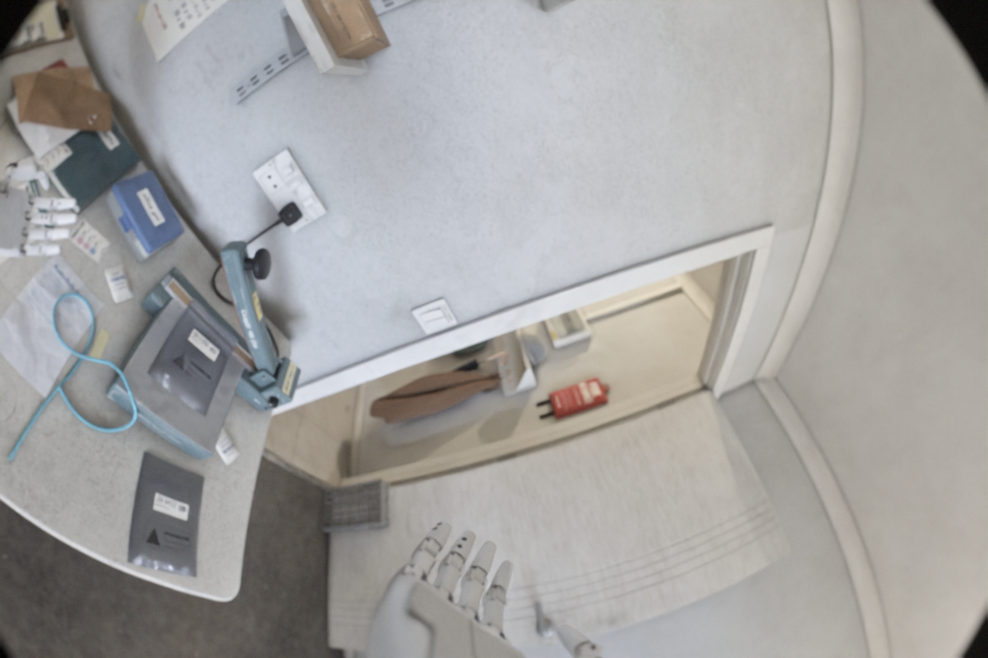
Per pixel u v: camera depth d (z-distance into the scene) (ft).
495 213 2.051
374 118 1.494
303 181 1.626
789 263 2.629
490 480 4.611
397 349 2.776
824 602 1.903
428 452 5.763
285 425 4.817
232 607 2.440
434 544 0.629
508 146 1.731
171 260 1.389
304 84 1.252
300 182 1.626
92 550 0.508
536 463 4.552
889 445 1.704
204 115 1.169
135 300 1.106
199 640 1.761
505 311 2.622
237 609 2.487
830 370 2.717
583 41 1.270
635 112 1.596
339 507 4.806
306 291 2.246
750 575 2.736
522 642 2.988
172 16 0.599
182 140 1.216
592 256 2.388
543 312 2.665
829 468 2.820
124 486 0.808
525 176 1.885
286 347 2.361
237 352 1.632
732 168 1.867
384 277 2.284
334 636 3.505
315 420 5.633
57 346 0.605
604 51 1.311
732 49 1.179
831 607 1.788
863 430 2.164
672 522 3.354
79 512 0.525
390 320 2.579
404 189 1.843
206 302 1.484
